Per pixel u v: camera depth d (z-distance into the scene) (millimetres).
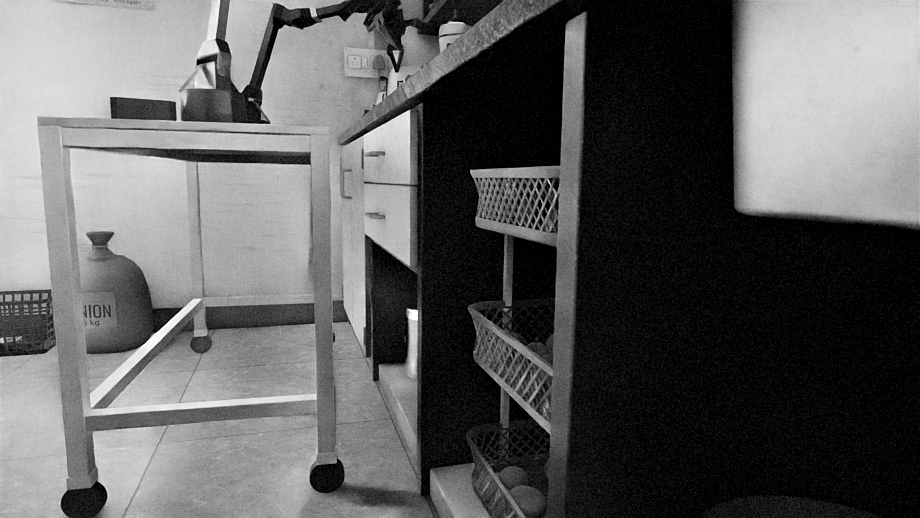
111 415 1059
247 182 2407
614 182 510
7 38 2100
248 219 2428
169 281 2372
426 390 1147
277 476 1247
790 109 378
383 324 1821
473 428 1100
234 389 1754
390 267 1802
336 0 2410
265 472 1263
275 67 2377
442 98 1017
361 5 1477
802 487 630
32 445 1372
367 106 2506
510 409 1209
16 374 1856
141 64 2235
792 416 611
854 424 640
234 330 2429
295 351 2148
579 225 506
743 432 594
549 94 951
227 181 2383
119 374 1270
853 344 623
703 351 565
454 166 1100
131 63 2225
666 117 516
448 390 1161
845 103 341
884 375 643
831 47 346
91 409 1085
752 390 590
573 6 473
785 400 605
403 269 1815
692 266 547
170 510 1114
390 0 1442
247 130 1045
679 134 523
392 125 1257
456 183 1106
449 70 767
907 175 310
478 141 1107
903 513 685
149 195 2306
